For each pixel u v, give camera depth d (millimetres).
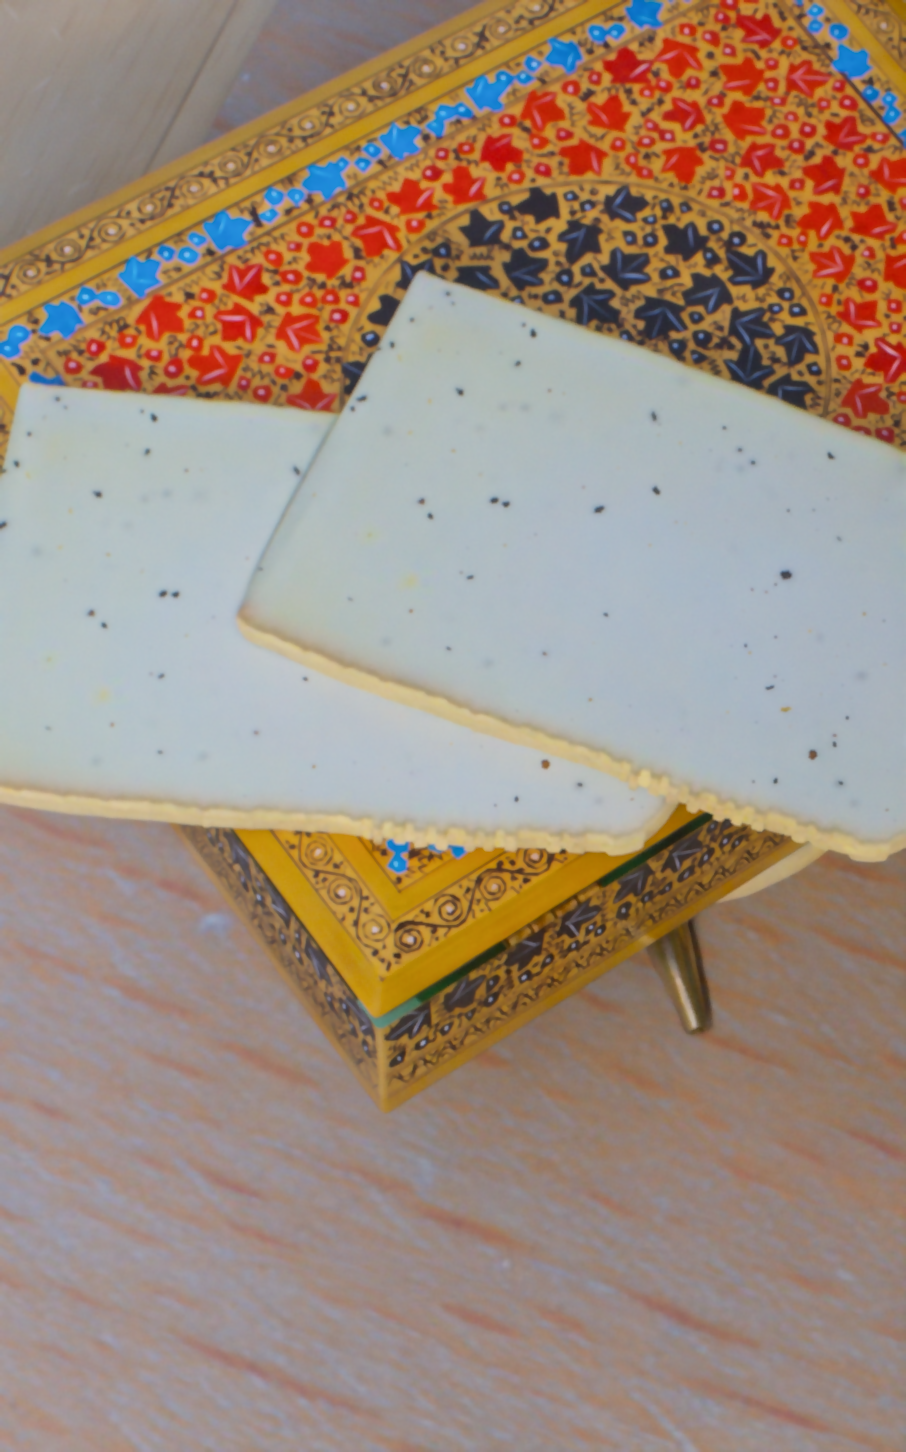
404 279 494
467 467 468
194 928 528
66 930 528
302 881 456
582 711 456
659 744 455
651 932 505
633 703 457
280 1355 504
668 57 516
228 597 462
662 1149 516
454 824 454
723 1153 516
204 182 496
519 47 513
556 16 516
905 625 468
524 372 475
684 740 456
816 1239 511
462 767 457
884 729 461
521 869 460
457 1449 499
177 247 490
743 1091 519
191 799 450
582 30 516
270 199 496
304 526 460
